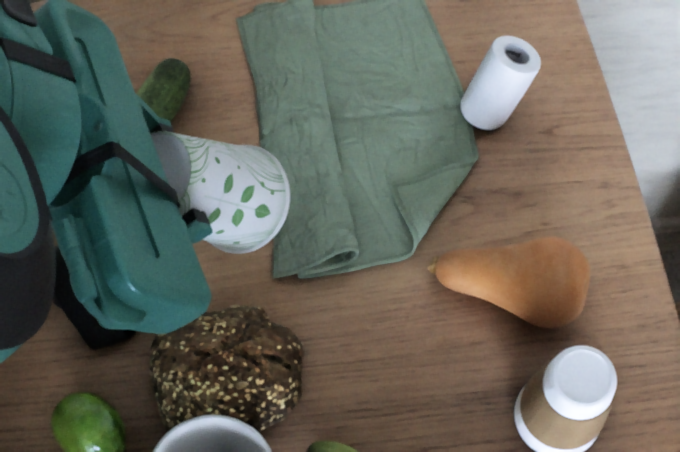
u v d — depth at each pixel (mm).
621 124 1165
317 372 619
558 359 509
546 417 523
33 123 347
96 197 404
